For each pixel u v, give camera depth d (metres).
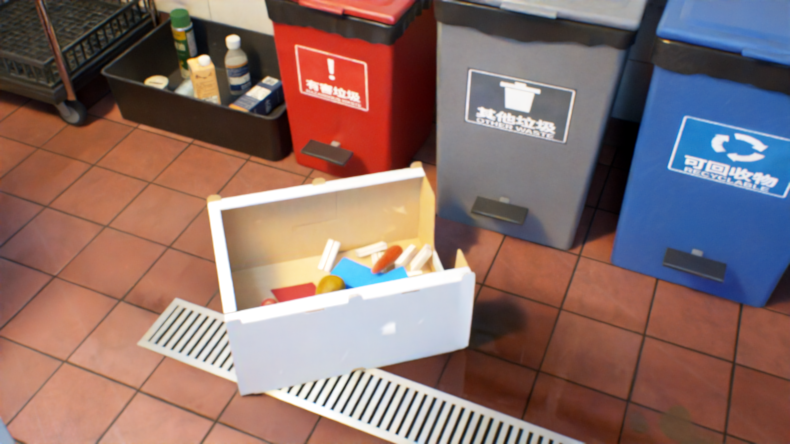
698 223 1.870
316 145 2.204
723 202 1.802
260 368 1.712
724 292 1.976
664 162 1.796
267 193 1.897
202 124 2.394
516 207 2.016
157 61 2.651
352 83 2.057
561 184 1.962
